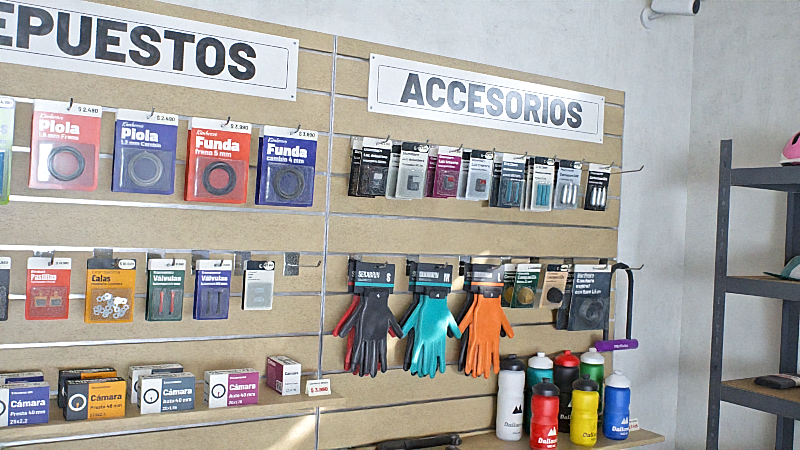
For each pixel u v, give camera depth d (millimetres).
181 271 1519
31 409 1316
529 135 2164
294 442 1788
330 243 1828
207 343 1669
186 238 1639
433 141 1984
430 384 1997
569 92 2241
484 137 2076
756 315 2337
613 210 2360
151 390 1428
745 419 2353
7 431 1280
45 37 1475
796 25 2261
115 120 1463
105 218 1547
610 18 2359
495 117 2091
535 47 2193
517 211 2146
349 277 1771
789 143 1968
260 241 1731
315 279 1809
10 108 1356
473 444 1990
